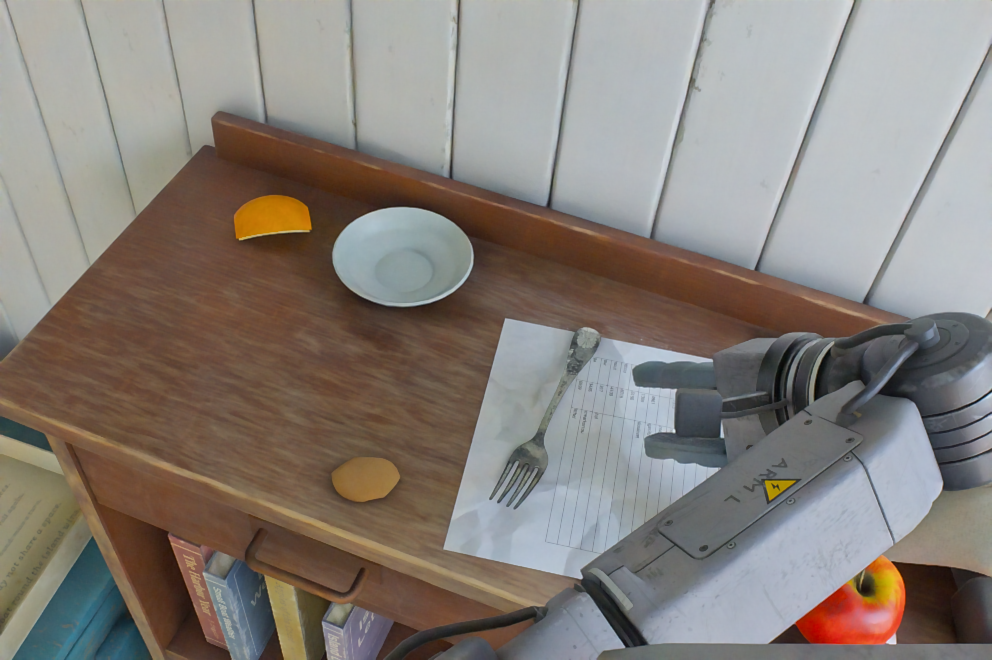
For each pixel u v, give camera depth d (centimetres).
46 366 71.5
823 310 75.7
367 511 65.5
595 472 68.8
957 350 46.8
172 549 99.7
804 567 44.5
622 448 70.3
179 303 76.5
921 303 75.5
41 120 98.2
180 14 81.6
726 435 59.4
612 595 43.7
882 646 8.2
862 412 47.6
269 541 74.3
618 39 68.9
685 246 80.0
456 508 66.1
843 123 67.3
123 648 110.8
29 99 96.1
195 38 82.9
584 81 72.4
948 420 46.7
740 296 77.8
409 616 75.3
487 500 66.7
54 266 116.2
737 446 58.9
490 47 73.2
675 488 68.4
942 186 67.9
